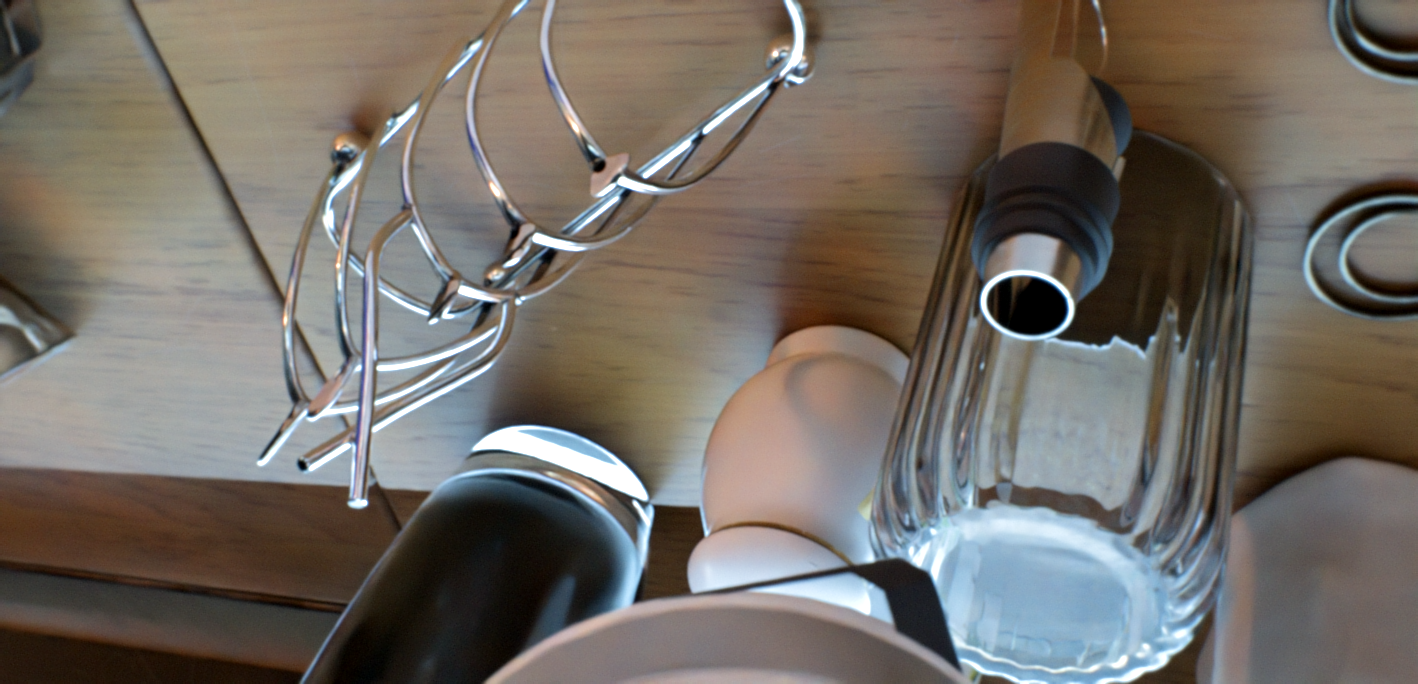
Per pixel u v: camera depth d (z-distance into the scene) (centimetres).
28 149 41.9
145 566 57.0
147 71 38.4
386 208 39.3
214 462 50.4
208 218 41.7
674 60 33.2
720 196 35.6
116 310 46.0
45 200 43.3
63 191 42.8
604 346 40.5
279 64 36.8
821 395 34.6
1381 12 27.7
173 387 48.0
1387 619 32.8
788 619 15.2
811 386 34.8
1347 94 29.0
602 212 37.1
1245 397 35.1
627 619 15.6
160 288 44.6
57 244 44.6
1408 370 33.2
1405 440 34.6
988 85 31.3
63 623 62.6
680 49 33.0
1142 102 30.5
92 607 60.8
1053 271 22.9
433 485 47.5
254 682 53.5
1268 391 34.8
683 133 33.0
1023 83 26.2
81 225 43.6
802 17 29.5
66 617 62.2
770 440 34.1
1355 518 34.7
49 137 41.3
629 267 38.1
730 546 33.0
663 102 34.1
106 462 52.5
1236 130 30.3
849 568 17.0
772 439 34.1
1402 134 29.3
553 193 37.1
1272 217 31.5
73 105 40.1
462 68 33.6
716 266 37.2
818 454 33.7
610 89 34.3
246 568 54.8
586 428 43.2
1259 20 28.5
